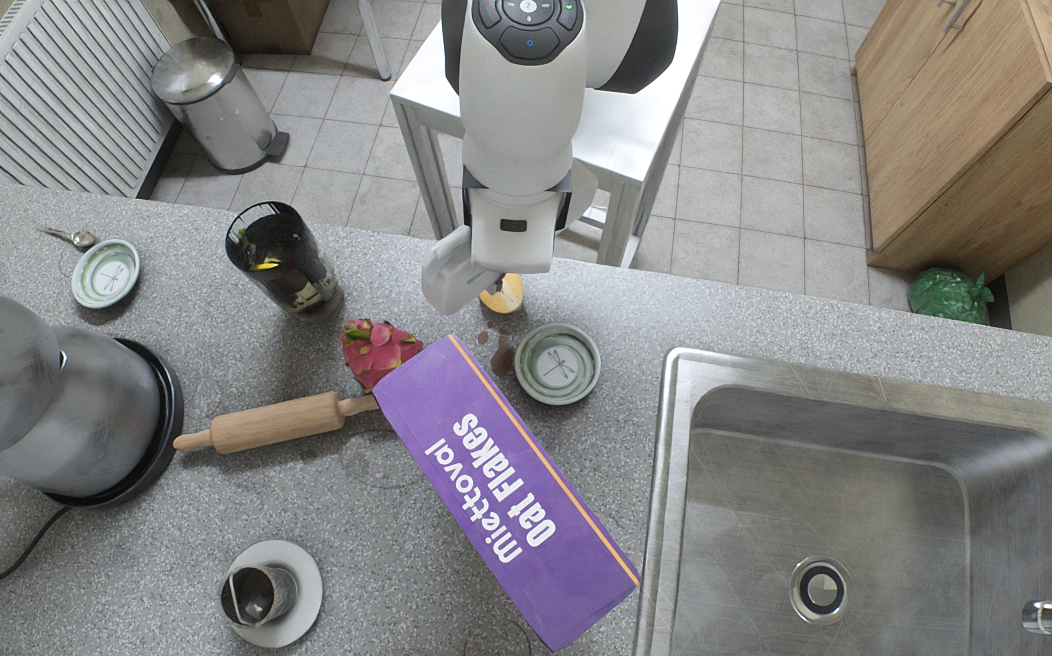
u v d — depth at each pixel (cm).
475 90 36.7
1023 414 63.8
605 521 60.5
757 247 174.8
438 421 35.3
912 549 74.6
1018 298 154.1
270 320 69.0
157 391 62.1
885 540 75.1
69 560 58.6
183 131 192.9
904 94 156.2
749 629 71.5
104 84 143.7
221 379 66.3
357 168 186.0
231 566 57.6
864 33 208.7
